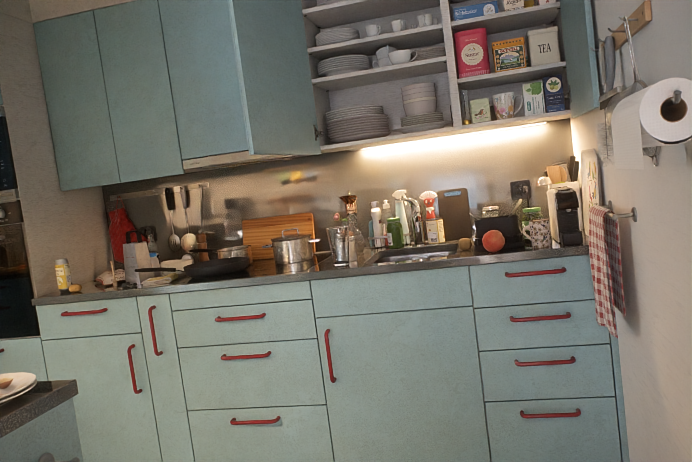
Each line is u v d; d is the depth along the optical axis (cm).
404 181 280.2
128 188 312.1
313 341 234.5
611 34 163.7
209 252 285.4
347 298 229.7
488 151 270.5
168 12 263.1
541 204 267.8
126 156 274.9
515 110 266.5
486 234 217.3
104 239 313.1
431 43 268.1
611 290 174.0
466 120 243.9
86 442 262.7
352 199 260.6
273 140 214.6
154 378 251.9
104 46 271.6
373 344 229.3
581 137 238.4
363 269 225.0
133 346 251.0
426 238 280.7
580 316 211.5
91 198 306.4
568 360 210.0
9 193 268.5
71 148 280.8
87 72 274.8
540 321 214.7
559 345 214.2
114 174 277.2
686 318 130.4
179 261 282.5
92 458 262.9
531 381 217.6
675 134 100.0
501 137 268.6
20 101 265.9
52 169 281.0
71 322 258.0
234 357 237.9
